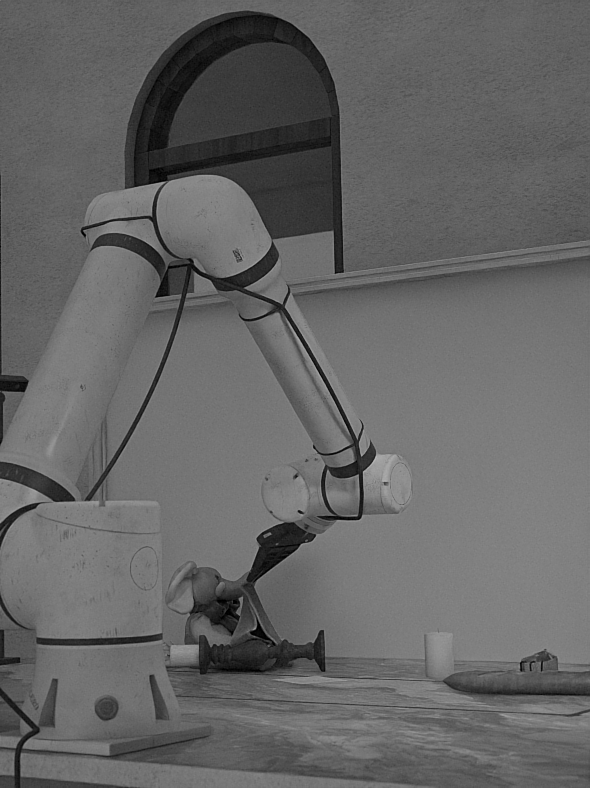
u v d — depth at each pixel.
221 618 2.920
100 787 1.774
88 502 1.861
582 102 3.029
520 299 2.936
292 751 1.784
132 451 3.444
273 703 2.291
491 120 3.134
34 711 1.848
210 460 3.321
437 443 3.015
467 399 2.985
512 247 3.089
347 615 3.103
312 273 8.444
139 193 2.300
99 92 3.706
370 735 1.907
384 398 3.089
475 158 3.147
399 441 3.063
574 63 3.044
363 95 3.303
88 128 3.717
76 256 3.710
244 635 2.794
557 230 3.039
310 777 1.605
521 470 2.911
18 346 3.791
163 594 3.368
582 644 2.820
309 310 3.204
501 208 3.108
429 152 3.206
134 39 3.658
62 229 3.740
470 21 3.175
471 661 2.936
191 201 2.228
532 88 3.089
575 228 3.019
